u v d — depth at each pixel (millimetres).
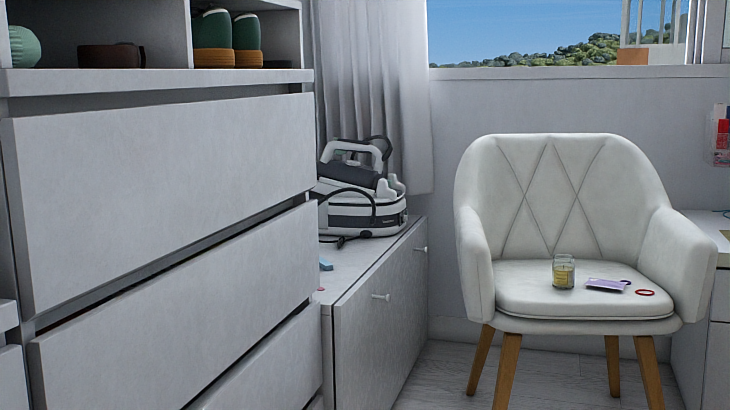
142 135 829
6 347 650
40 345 681
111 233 780
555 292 1573
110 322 785
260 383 1192
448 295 2475
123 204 799
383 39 2257
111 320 787
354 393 1598
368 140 2182
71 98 778
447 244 2438
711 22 2072
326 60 2343
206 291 996
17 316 650
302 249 1358
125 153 799
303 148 1340
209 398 1033
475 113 2319
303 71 1323
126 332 815
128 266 814
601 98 2193
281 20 1329
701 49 2126
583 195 1931
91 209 745
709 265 1497
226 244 1059
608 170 1917
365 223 2048
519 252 1935
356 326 1590
